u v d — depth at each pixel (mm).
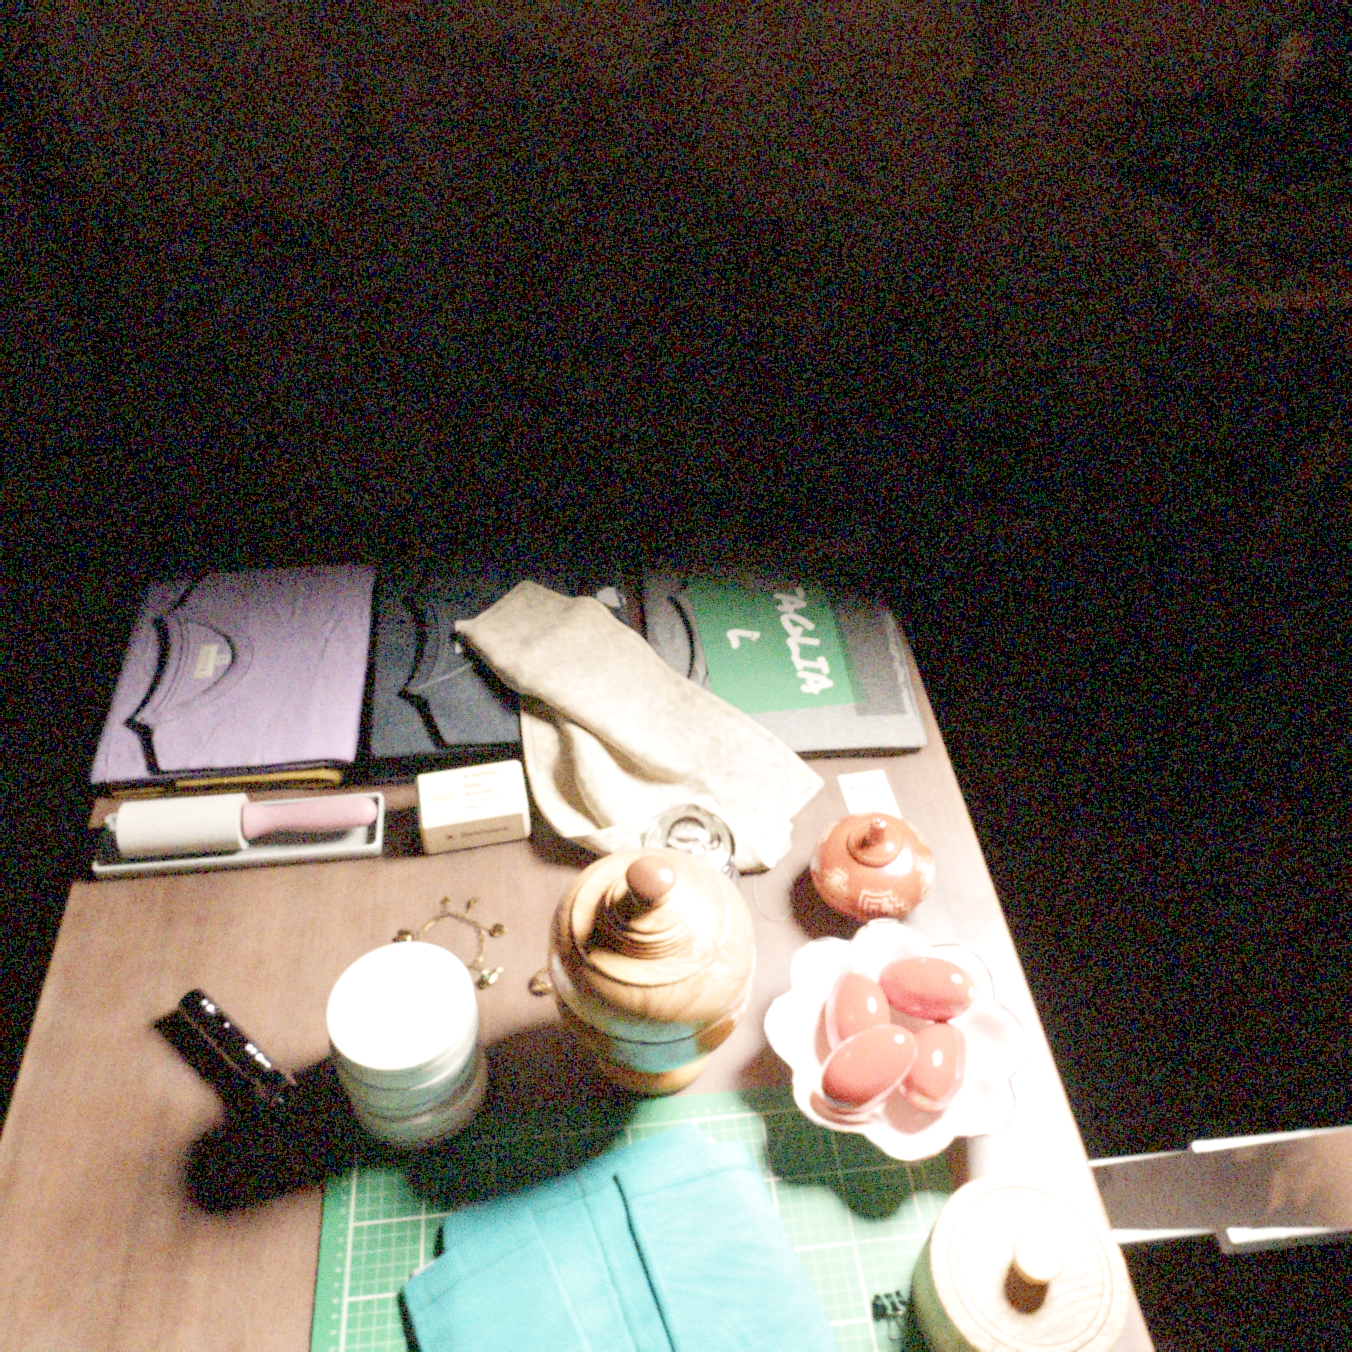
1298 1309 1548
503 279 2250
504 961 1032
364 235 2164
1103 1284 792
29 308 2136
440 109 2030
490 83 2010
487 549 1344
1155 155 2015
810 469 2627
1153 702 2196
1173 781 2010
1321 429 2702
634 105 2059
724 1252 848
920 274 2334
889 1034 888
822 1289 850
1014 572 2538
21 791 2116
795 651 1270
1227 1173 918
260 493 2518
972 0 1999
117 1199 892
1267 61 2013
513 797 1097
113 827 1122
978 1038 961
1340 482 2401
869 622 1302
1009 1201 826
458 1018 866
